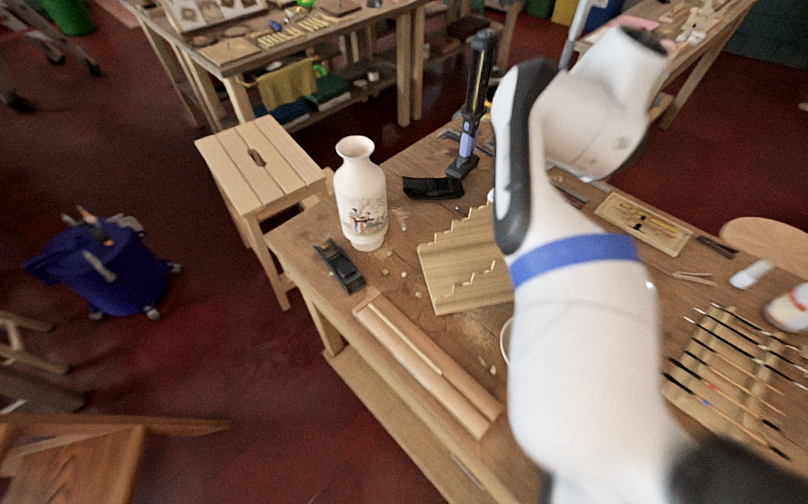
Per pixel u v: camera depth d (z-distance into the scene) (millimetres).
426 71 3141
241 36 1702
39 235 1982
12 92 2688
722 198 2119
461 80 3035
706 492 198
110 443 1109
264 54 1580
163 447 1326
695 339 635
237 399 1428
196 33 1695
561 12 3704
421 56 2320
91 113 2753
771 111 2679
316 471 1272
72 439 1119
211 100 1998
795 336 675
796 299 645
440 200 908
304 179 1284
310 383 1466
